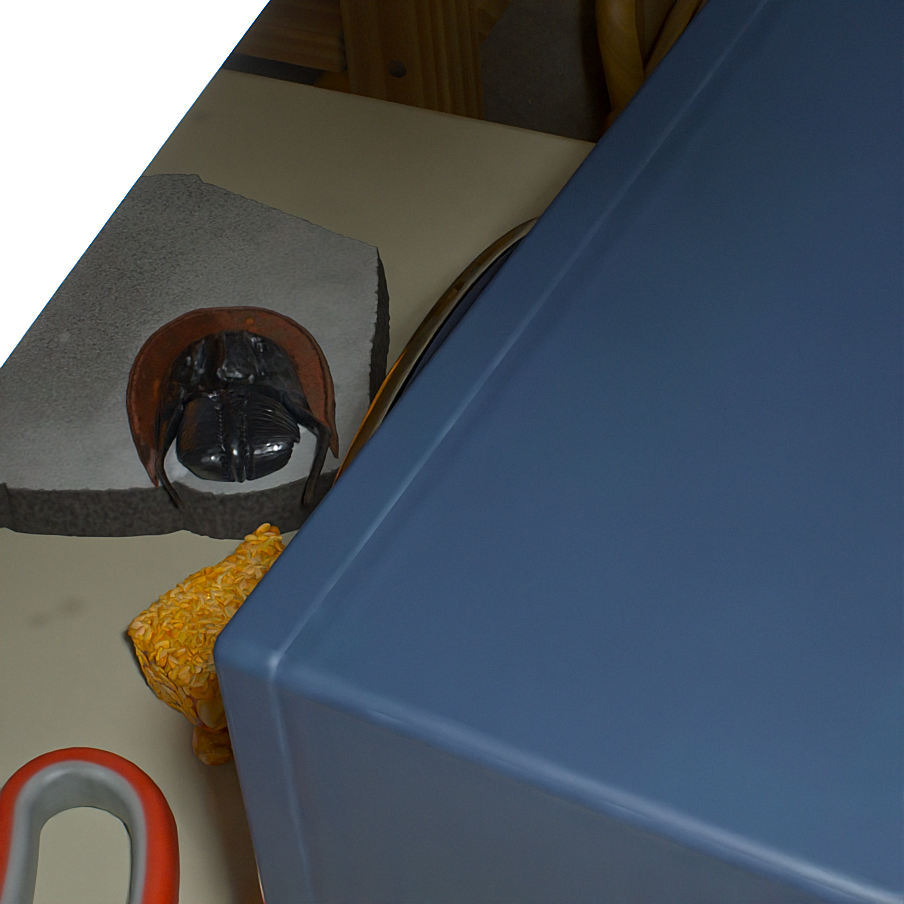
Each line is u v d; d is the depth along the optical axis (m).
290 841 0.262
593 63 1.300
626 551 0.248
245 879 0.396
